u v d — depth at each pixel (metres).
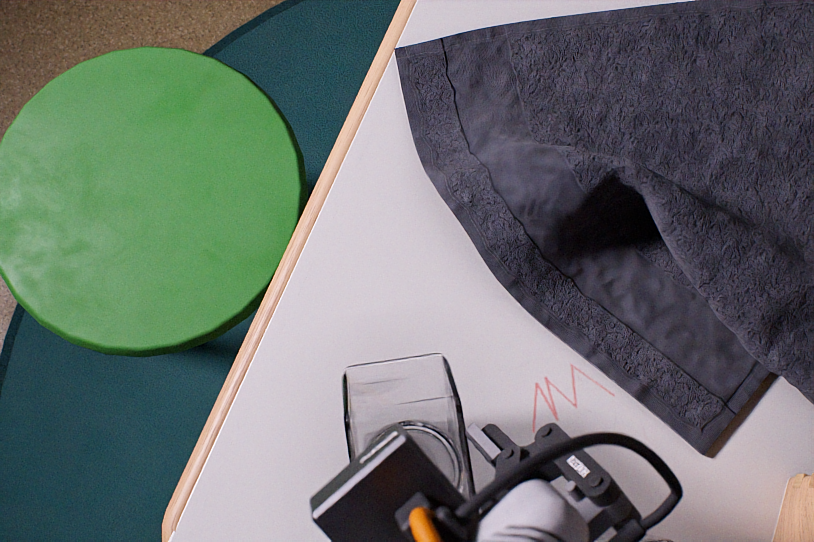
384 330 0.584
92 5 1.193
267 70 1.169
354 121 0.613
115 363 1.095
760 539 0.559
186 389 1.089
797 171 0.601
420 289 0.589
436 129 0.602
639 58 0.616
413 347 0.582
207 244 0.819
